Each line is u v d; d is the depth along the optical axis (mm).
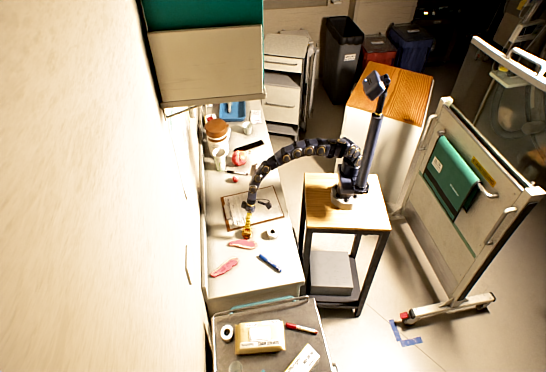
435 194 2133
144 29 789
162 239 742
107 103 478
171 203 897
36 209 278
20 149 267
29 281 261
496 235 1760
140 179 613
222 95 895
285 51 3089
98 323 372
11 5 291
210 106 2419
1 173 245
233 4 778
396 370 2110
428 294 2461
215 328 1327
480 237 1880
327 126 3845
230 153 2075
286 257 1572
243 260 1558
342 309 2375
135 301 510
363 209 1812
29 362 257
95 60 448
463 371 2114
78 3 415
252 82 888
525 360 2182
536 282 2545
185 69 832
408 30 3858
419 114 2594
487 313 2369
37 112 296
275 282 1485
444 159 2012
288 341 1297
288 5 3897
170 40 782
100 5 493
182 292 926
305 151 1476
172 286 799
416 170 2447
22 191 263
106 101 475
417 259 2661
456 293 2136
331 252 2386
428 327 2296
